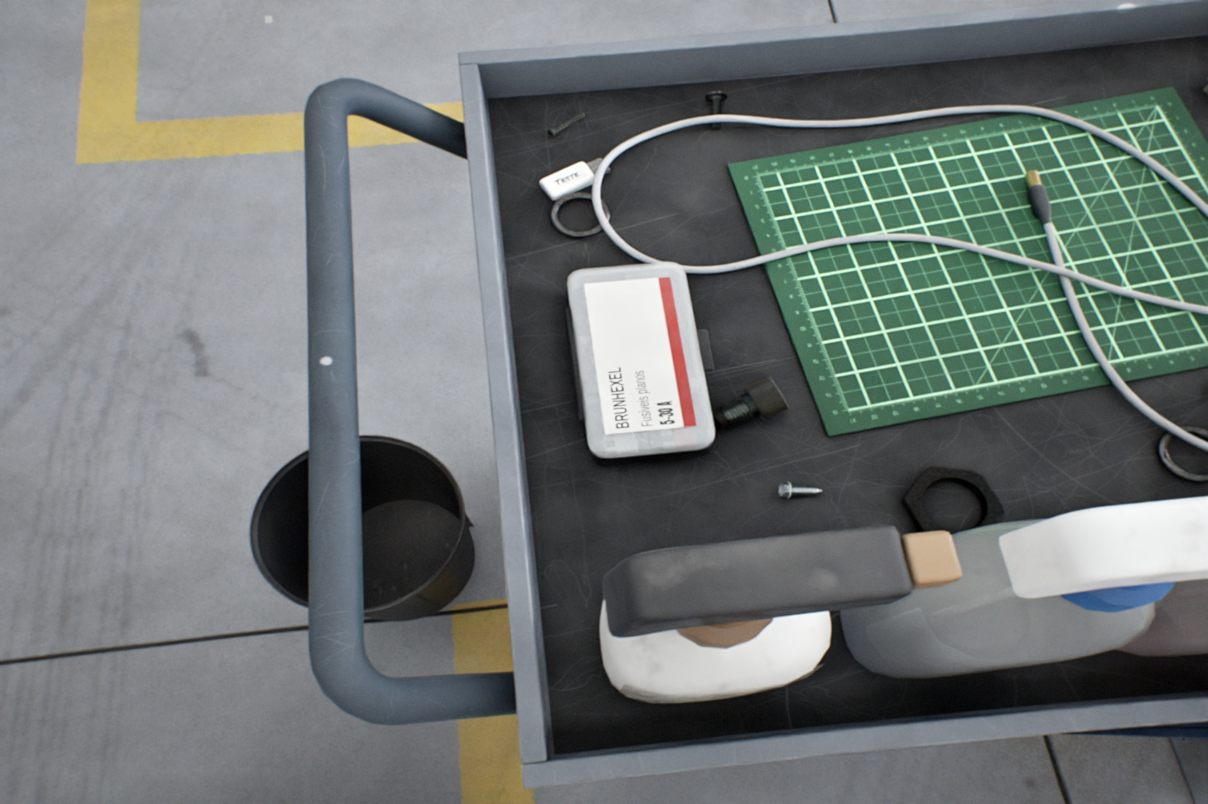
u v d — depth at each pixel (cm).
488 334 54.8
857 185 62.9
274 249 157.2
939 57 67.1
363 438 116.5
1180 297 59.7
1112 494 54.9
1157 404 57.1
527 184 63.0
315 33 175.1
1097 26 66.1
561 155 64.0
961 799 125.3
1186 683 50.9
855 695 50.4
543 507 54.3
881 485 55.0
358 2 178.0
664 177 63.4
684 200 62.6
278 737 127.6
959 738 46.4
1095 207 62.3
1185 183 63.0
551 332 58.7
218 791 125.0
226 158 164.1
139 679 130.4
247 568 136.3
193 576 135.9
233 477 141.7
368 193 161.7
